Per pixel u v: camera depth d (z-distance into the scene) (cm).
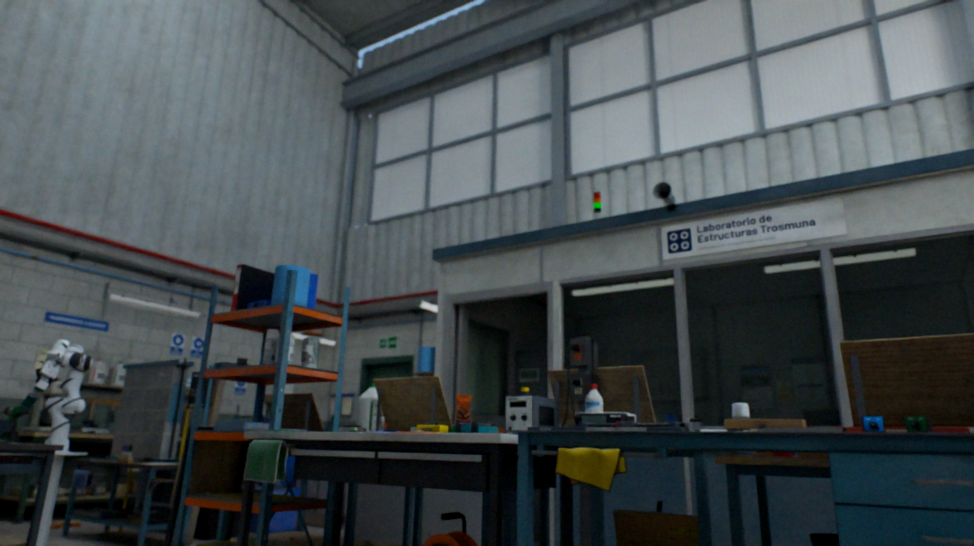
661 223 474.0
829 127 715.9
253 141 980.4
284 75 1052.7
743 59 791.8
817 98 736.0
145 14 858.3
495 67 1024.2
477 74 1047.5
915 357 219.9
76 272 732.4
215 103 930.6
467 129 1031.0
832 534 249.6
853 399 233.6
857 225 400.6
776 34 782.5
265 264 969.2
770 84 771.0
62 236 724.7
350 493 340.8
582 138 902.8
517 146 964.7
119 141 805.0
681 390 435.5
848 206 406.2
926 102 668.1
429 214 1024.0
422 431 249.7
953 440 147.9
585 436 197.9
